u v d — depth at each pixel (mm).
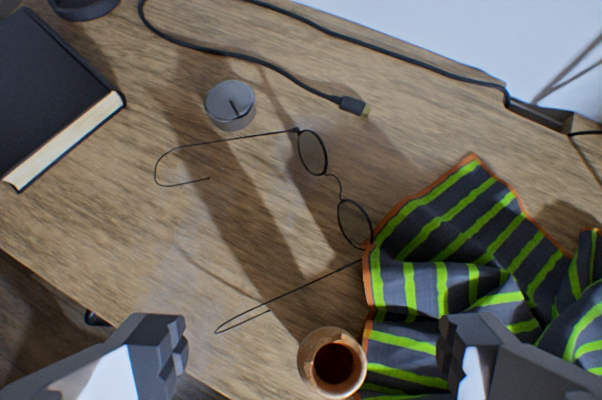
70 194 302
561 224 297
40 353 801
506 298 225
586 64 299
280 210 299
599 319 225
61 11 372
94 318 337
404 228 274
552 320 243
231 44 372
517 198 296
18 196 301
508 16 298
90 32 381
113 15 391
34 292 857
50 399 58
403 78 356
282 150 321
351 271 280
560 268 280
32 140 289
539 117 368
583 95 326
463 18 322
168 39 370
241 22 385
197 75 355
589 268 269
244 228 293
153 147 322
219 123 315
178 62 362
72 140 315
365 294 273
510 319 226
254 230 292
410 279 240
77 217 294
